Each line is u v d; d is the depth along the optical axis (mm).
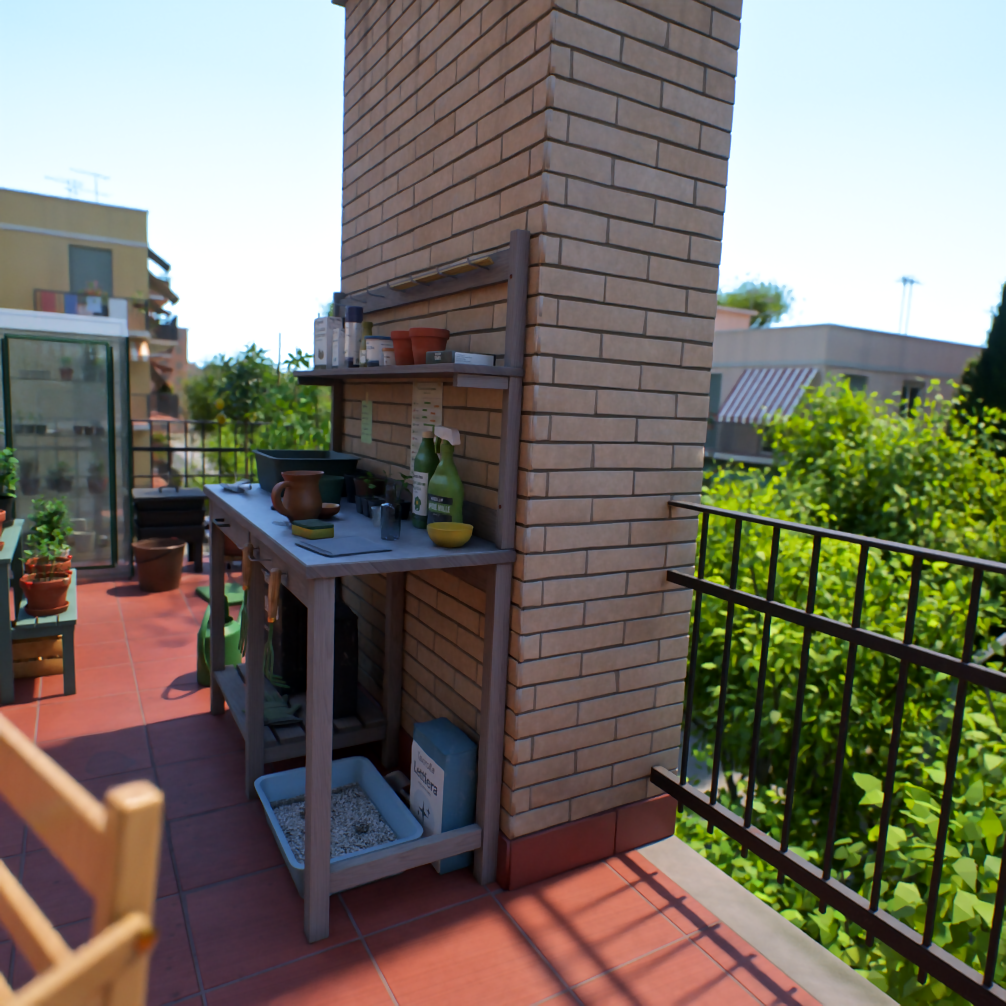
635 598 1875
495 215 1756
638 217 1708
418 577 2221
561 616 1760
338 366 2434
